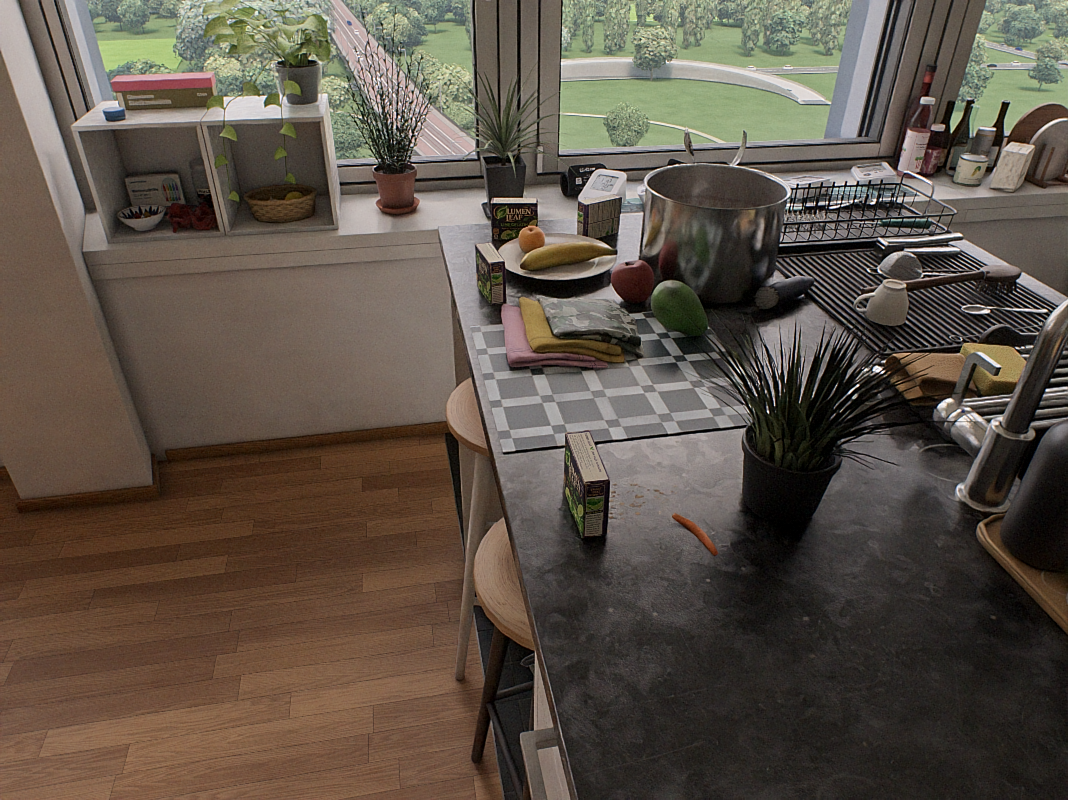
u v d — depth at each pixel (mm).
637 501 808
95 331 1875
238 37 1868
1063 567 705
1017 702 606
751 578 716
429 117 2086
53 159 1828
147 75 1947
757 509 783
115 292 2001
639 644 651
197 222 1985
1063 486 667
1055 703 605
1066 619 663
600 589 703
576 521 771
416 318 2212
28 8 1886
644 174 2439
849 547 752
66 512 2109
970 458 875
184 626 1782
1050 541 695
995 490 782
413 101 2047
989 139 2450
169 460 2300
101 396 1973
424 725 1573
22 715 1582
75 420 1996
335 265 2077
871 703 604
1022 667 634
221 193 1939
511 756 1278
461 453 1765
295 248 2009
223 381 2204
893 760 564
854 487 830
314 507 2137
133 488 2137
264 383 2233
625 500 809
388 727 1569
